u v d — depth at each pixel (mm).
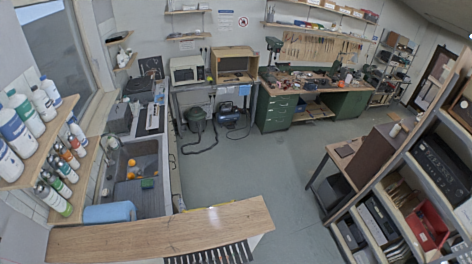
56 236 510
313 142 2897
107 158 1203
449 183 642
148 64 2030
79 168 738
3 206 309
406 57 3395
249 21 2217
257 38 2431
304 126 3181
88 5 1048
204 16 2005
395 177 1268
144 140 1480
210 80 2261
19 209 377
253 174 2377
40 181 538
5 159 292
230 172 2375
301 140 2911
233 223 700
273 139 2880
